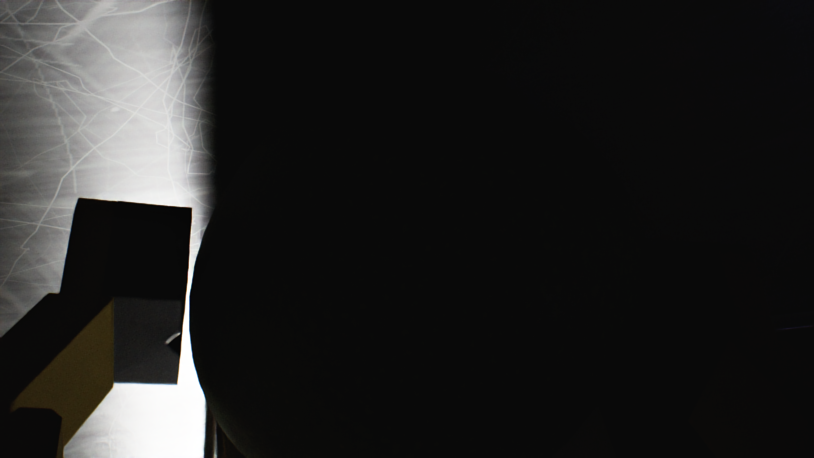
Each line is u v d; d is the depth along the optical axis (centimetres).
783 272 26.9
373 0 19.3
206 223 22.3
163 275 17.1
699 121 22.8
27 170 20.6
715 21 21.0
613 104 22.0
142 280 17.0
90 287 16.8
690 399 18.4
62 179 20.9
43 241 21.9
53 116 19.8
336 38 19.8
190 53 19.4
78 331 16.3
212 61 19.6
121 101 19.9
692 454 26.7
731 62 21.8
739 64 21.9
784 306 27.9
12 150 20.2
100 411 25.9
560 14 20.3
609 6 20.3
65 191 21.1
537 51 20.8
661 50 21.3
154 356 17.7
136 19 18.8
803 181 24.7
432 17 19.8
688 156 23.5
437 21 19.9
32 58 18.9
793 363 17.3
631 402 18.5
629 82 21.7
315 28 19.5
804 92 22.8
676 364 17.9
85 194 21.2
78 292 16.7
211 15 19.0
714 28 21.1
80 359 16.7
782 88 22.6
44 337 16.2
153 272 17.1
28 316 16.4
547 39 20.6
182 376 25.6
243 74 19.9
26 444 15.0
